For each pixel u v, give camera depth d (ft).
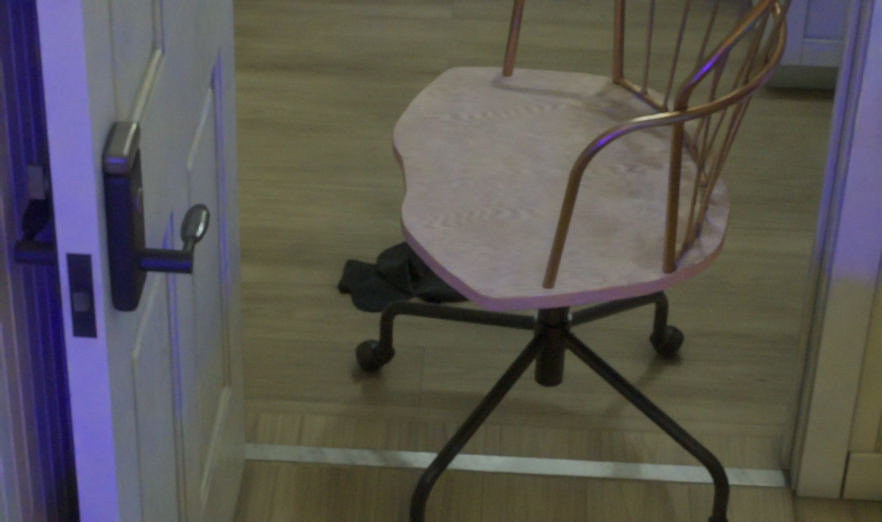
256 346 12.060
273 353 12.015
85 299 7.112
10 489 7.674
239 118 13.914
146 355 8.135
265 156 13.573
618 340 12.185
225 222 9.974
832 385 10.767
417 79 14.347
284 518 10.962
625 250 9.885
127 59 7.394
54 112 6.757
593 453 11.416
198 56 8.855
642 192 10.260
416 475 11.244
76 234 7.012
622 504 11.108
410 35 14.798
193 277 9.221
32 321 7.907
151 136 7.879
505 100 10.879
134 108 7.683
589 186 10.289
